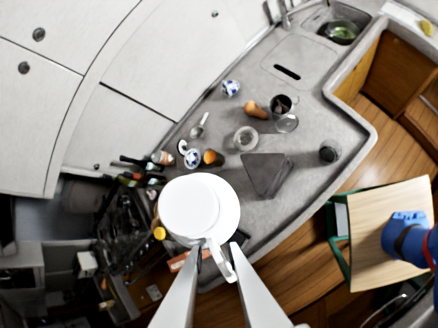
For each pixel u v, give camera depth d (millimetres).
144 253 1013
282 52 750
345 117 571
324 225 1273
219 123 850
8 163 285
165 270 1593
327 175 579
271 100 652
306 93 665
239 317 1417
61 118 369
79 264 1088
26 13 118
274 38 785
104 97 598
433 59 346
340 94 816
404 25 381
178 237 150
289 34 745
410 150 954
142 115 796
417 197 355
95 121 641
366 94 1227
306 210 570
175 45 612
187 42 632
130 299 1044
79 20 231
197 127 877
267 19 759
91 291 1682
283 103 693
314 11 688
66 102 352
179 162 929
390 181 1035
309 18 711
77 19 225
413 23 358
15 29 121
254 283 82
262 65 793
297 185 629
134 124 802
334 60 614
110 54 353
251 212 697
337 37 711
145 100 726
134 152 929
